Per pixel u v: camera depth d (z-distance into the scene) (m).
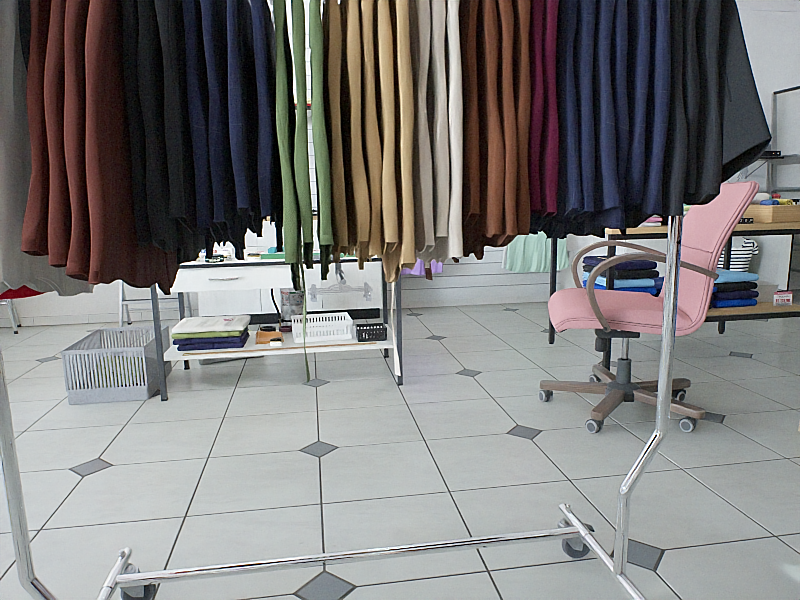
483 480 1.871
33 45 0.687
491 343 3.628
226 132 0.838
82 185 0.656
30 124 0.680
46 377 3.093
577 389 2.482
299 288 0.971
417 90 0.799
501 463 1.988
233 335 2.811
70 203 0.683
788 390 2.654
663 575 1.383
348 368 3.151
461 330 4.001
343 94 0.944
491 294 4.936
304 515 1.684
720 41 0.847
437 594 1.335
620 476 1.878
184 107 0.789
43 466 2.032
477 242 0.952
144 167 0.758
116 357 2.645
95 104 0.651
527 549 1.499
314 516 1.677
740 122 0.804
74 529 1.632
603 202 0.840
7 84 0.705
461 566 1.435
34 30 0.689
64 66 0.685
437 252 0.929
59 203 0.654
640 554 1.467
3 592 1.367
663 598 1.304
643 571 1.400
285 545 1.538
